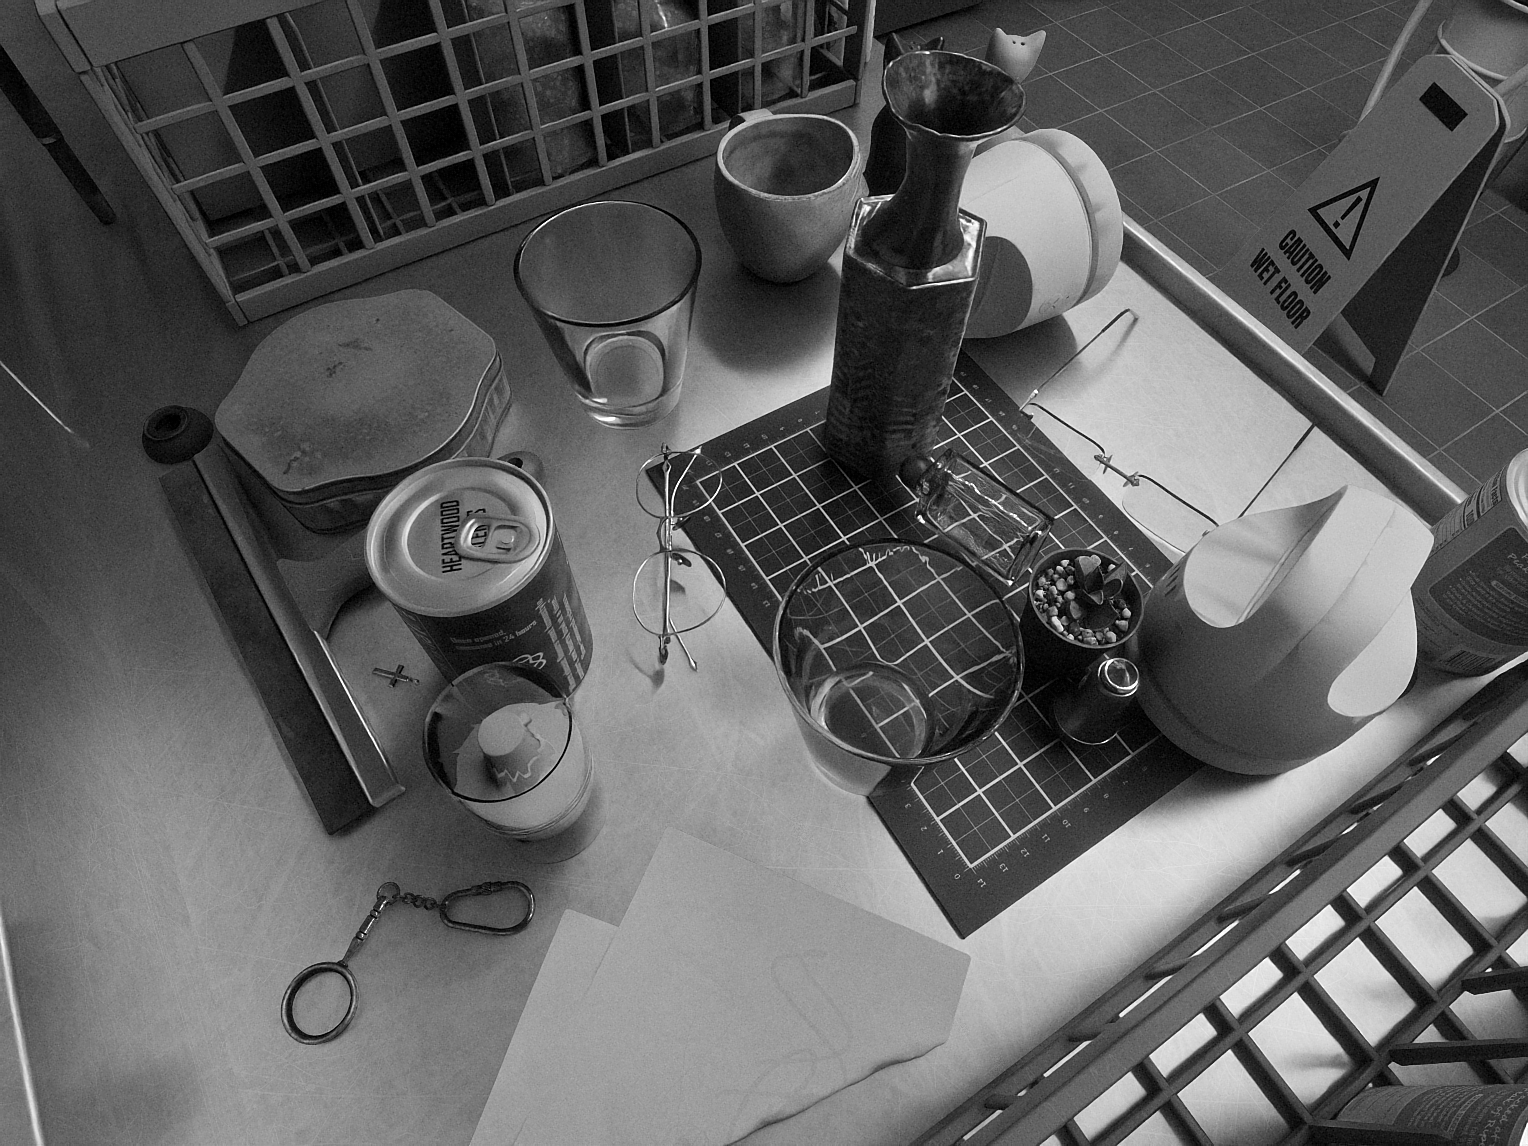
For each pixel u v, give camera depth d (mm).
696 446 515
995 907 386
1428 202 1367
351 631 453
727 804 410
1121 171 2122
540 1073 352
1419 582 438
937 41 550
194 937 375
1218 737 389
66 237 608
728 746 425
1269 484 512
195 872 390
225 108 465
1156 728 430
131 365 546
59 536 442
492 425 514
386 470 456
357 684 438
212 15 429
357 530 485
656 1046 357
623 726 429
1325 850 354
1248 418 538
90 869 326
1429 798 314
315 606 444
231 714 429
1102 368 557
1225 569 392
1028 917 387
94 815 348
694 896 388
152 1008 319
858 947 378
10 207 619
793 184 595
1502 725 329
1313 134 2225
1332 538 336
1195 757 413
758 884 391
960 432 524
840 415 476
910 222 373
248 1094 346
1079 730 407
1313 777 421
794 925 382
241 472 504
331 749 414
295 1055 354
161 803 405
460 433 474
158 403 530
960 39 2418
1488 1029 364
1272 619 338
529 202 610
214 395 534
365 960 373
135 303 575
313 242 607
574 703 435
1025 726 430
